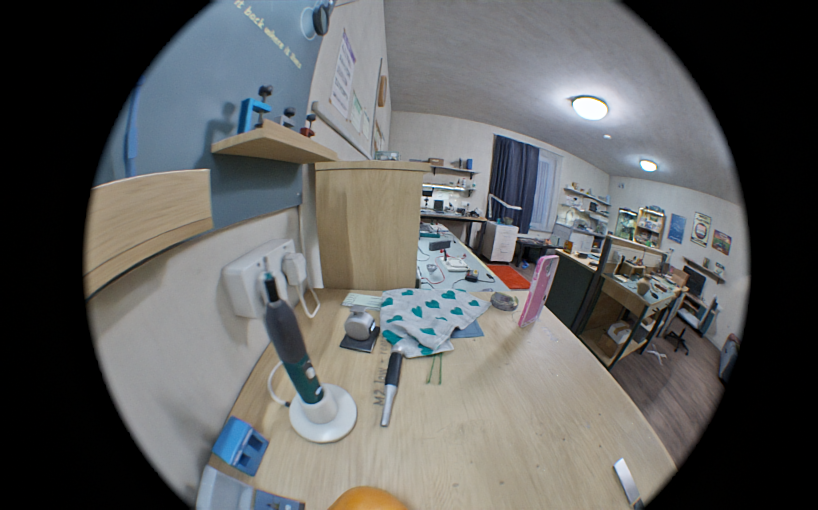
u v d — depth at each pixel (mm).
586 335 1292
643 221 2457
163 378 54
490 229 3298
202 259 134
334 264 482
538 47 722
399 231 467
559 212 3684
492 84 1560
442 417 191
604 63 497
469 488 104
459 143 3069
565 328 348
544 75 1075
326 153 275
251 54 88
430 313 390
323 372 235
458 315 392
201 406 89
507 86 1518
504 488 97
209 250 145
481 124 2942
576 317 1405
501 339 328
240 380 173
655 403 506
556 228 3737
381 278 508
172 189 56
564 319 1537
